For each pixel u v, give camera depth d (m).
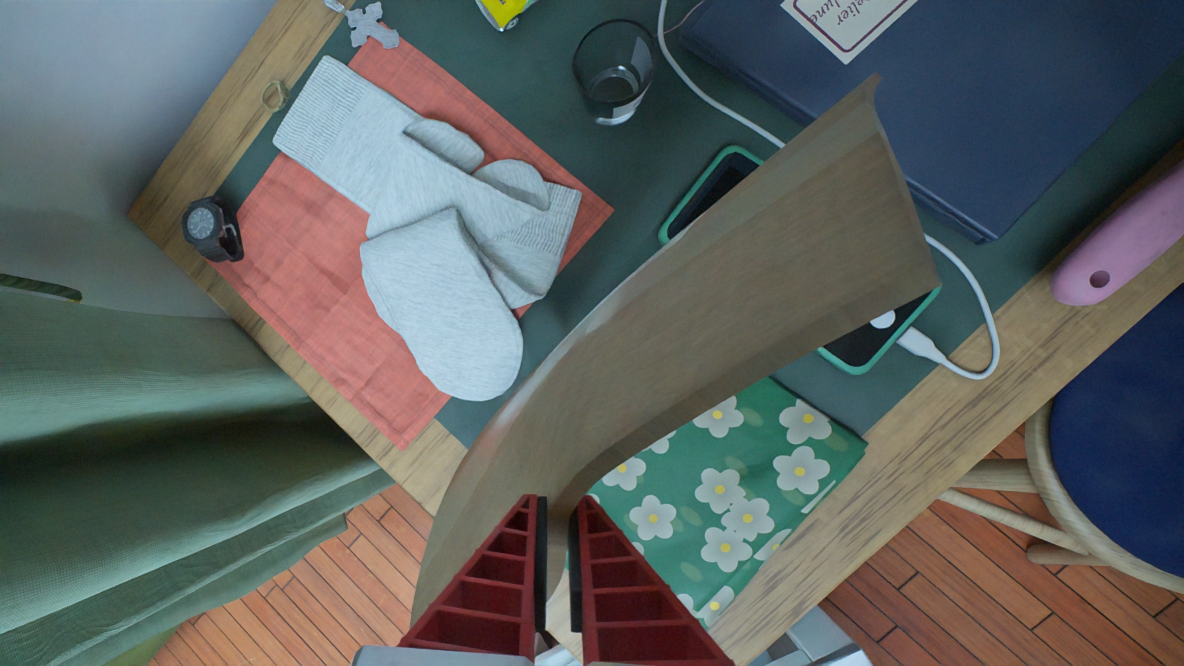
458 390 0.487
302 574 1.351
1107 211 0.388
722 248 0.151
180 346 0.443
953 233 0.408
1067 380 0.395
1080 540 0.648
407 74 0.496
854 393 0.425
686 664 0.098
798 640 0.650
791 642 0.915
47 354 0.325
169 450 0.554
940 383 0.412
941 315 0.411
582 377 0.152
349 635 1.327
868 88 0.219
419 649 0.102
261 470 0.564
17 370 0.302
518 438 0.198
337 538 1.328
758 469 0.432
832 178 0.134
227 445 0.607
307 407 0.776
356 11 0.502
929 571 1.058
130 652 1.388
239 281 0.538
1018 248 0.399
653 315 0.148
